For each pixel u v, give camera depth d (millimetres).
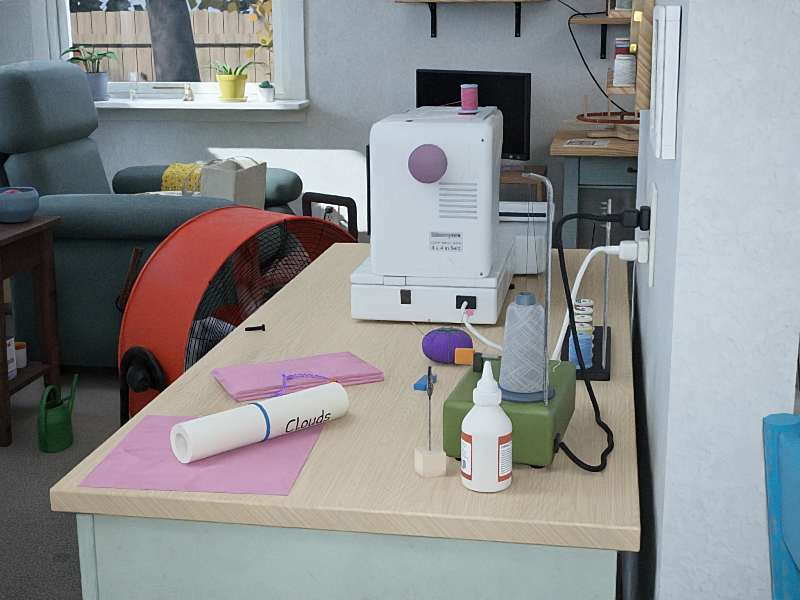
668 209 1120
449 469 1235
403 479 1210
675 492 1018
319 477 1217
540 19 4479
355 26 4605
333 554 1167
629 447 1292
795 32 913
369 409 1420
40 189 3948
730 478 1007
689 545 1027
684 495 1017
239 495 1174
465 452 1174
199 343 2557
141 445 1307
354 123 4696
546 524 1110
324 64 4661
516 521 1115
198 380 1534
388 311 1785
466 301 1756
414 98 4632
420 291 1769
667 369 1041
